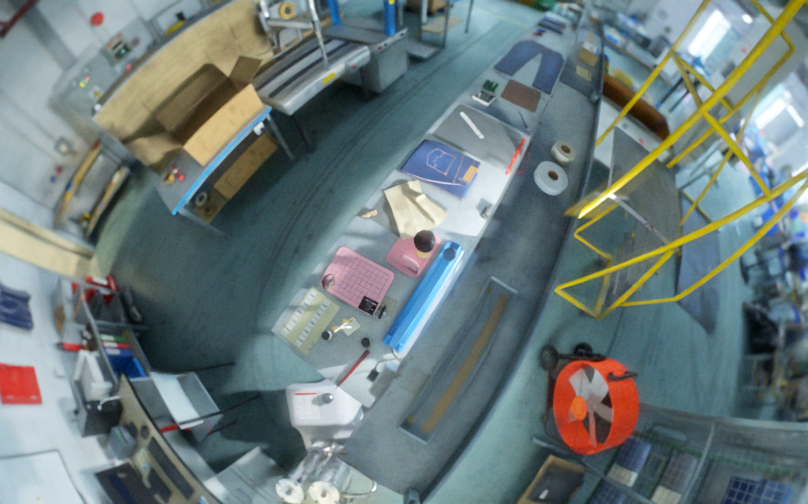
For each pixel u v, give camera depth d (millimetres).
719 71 1176
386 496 1252
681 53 3677
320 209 2077
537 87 1615
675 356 1555
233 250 1924
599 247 1991
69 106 928
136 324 1587
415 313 858
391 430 483
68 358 668
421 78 2783
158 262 1848
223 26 1328
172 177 1366
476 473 1327
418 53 2909
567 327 1733
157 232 1972
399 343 921
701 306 1705
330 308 1015
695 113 345
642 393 1463
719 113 1465
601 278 1881
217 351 1598
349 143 2352
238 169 1783
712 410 1211
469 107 1478
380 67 2266
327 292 1041
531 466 1322
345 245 1121
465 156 1282
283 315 996
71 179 1384
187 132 1429
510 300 597
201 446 1253
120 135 1054
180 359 1531
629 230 2068
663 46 4252
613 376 967
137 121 1146
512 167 1303
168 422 1210
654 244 950
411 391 520
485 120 1436
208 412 1055
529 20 3965
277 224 2021
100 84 1219
